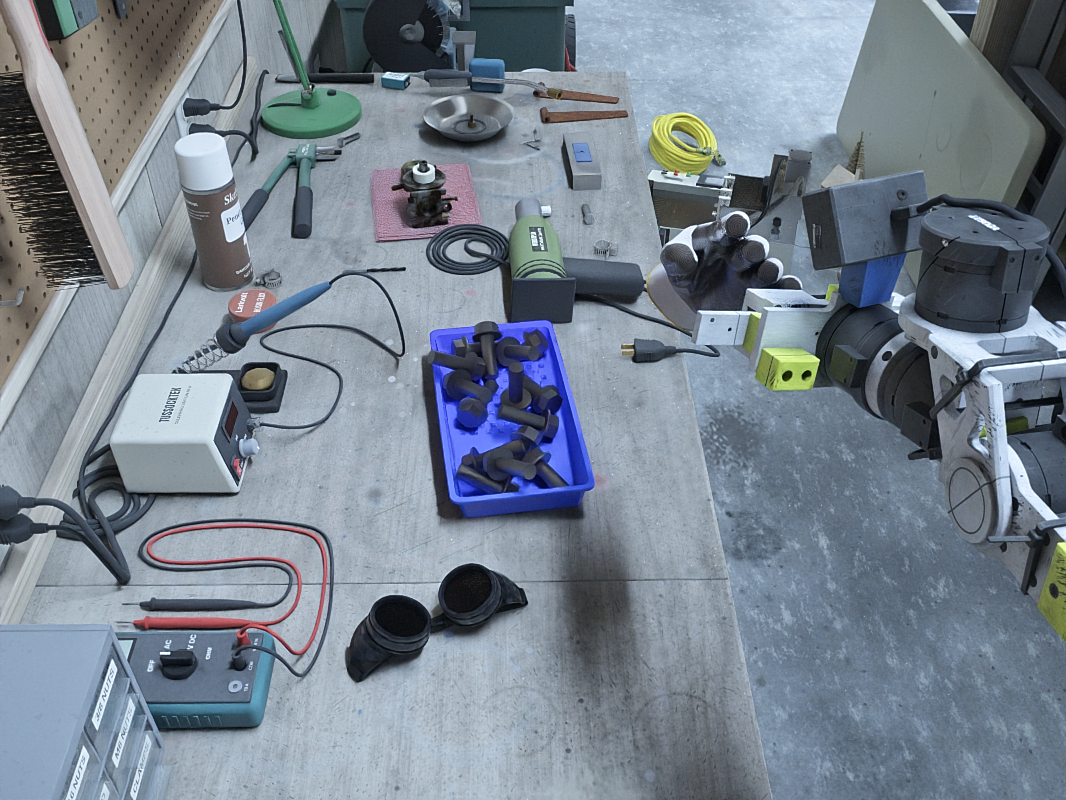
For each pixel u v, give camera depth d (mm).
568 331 1316
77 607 987
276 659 945
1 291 937
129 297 1317
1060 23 2647
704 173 3458
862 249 589
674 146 3385
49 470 1077
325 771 861
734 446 2465
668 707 908
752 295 649
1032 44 2686
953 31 2827
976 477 481
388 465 1134
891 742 1878
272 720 897
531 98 1825
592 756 873
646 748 878
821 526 2274
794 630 2065
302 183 1556
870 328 608
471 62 1810
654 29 4399
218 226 1315
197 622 963
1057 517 447
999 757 1853
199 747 877
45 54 813
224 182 1288
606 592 1004
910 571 2179
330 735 887
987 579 2162
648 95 3908
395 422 1187
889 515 2299
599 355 1280
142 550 1039
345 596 999
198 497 1097
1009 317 519
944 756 1856
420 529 1064
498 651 952
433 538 1055
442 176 1486
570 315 1320
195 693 876
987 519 475
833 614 2095
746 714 903
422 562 1032
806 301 643
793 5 4623
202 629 969
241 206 1546
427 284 1394
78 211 879
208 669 894
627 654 950
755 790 849
